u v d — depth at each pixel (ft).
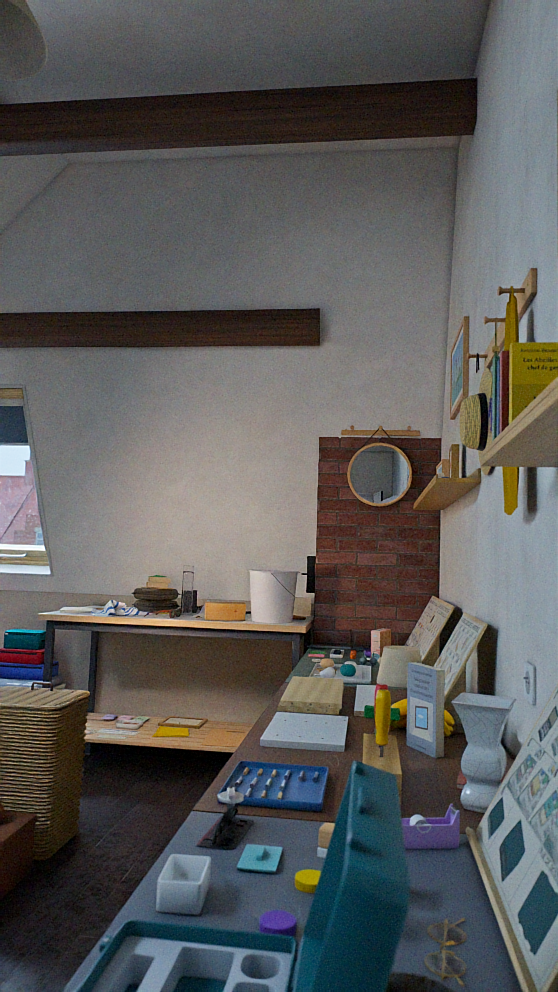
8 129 9.312
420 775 4.734
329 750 5.265
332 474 12.160
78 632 13.944
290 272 11.373
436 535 11.825
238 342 11.696
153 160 11.070
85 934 7.096
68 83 9.338
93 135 9.143
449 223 10.810
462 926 2.770
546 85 4.965
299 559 13.116
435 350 11.488
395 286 11.231
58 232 11.650
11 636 13.189
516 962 2.438
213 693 13.474
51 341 12.084
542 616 4.729
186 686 13.555
